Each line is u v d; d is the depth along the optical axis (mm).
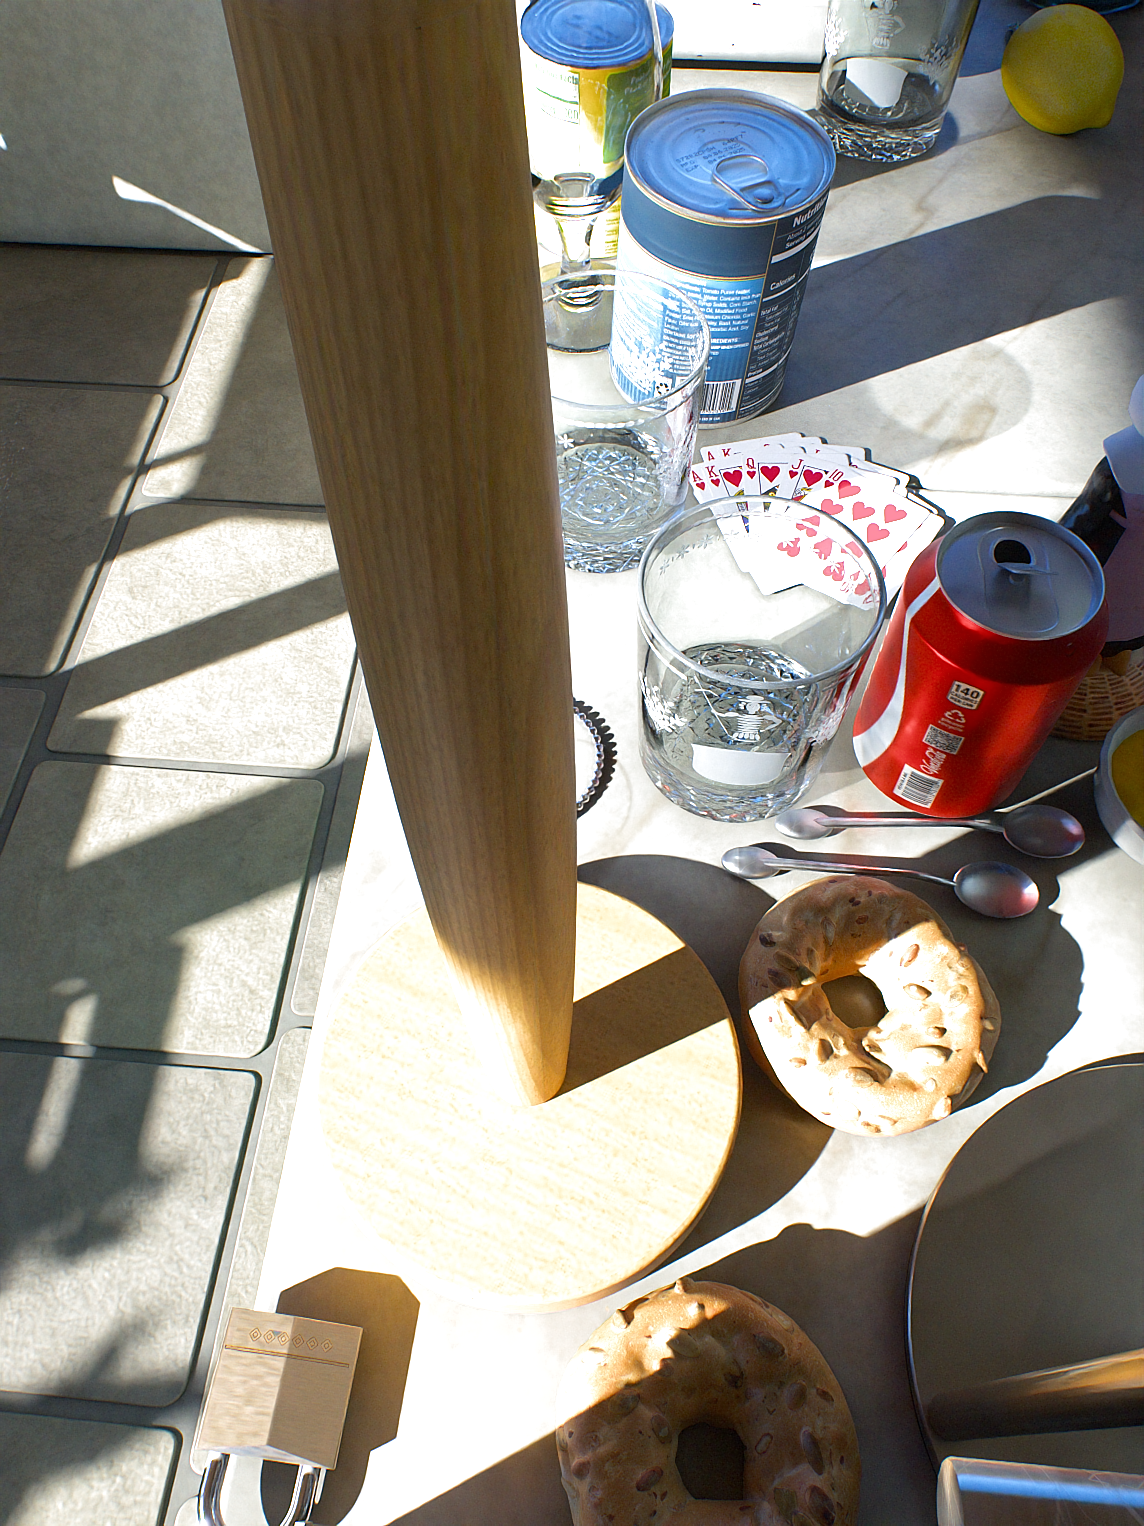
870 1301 358
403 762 187
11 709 1546
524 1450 338
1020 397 566
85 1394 1124
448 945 252
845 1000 408
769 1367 326
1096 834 441
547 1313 357
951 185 658
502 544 143
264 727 1527
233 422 1828
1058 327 593
